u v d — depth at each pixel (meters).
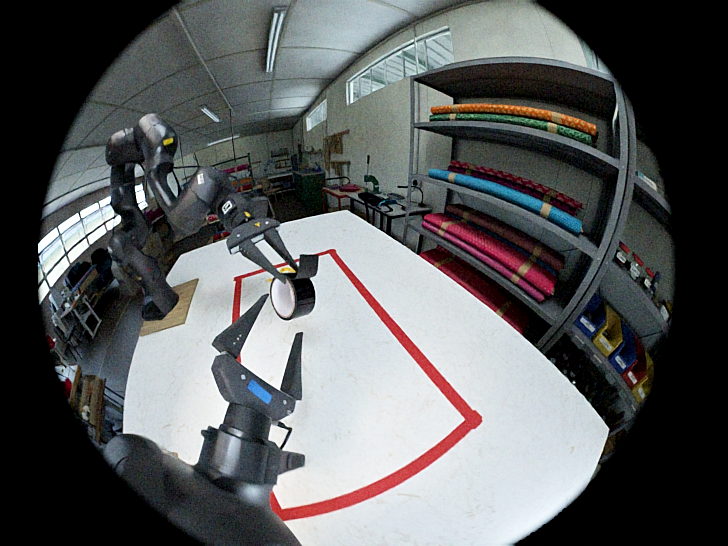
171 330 0.407
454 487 0.125
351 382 0.353
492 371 0.328
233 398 0.133
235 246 0.328
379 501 0.128
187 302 0.517
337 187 2.655
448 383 0.329
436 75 0.629
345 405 0.308
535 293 0.567
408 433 0.248
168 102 0.965
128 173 0.201
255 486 0.061
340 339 0.452
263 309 0.534
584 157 0.248
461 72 0.508
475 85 0.604
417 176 1.059
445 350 0.404
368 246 0.864
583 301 0.341
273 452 0.107
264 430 0.130
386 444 0.233
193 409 0.228
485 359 0.361
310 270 0.337
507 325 0.436
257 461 0.086
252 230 0.355
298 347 0.295
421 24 0.580
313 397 0.320
